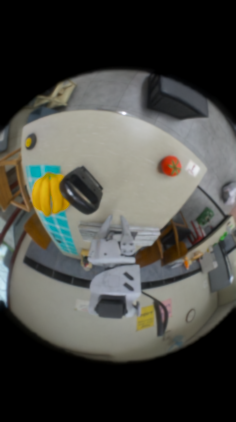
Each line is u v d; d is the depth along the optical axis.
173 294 0.812
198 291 0.818
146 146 0.170
